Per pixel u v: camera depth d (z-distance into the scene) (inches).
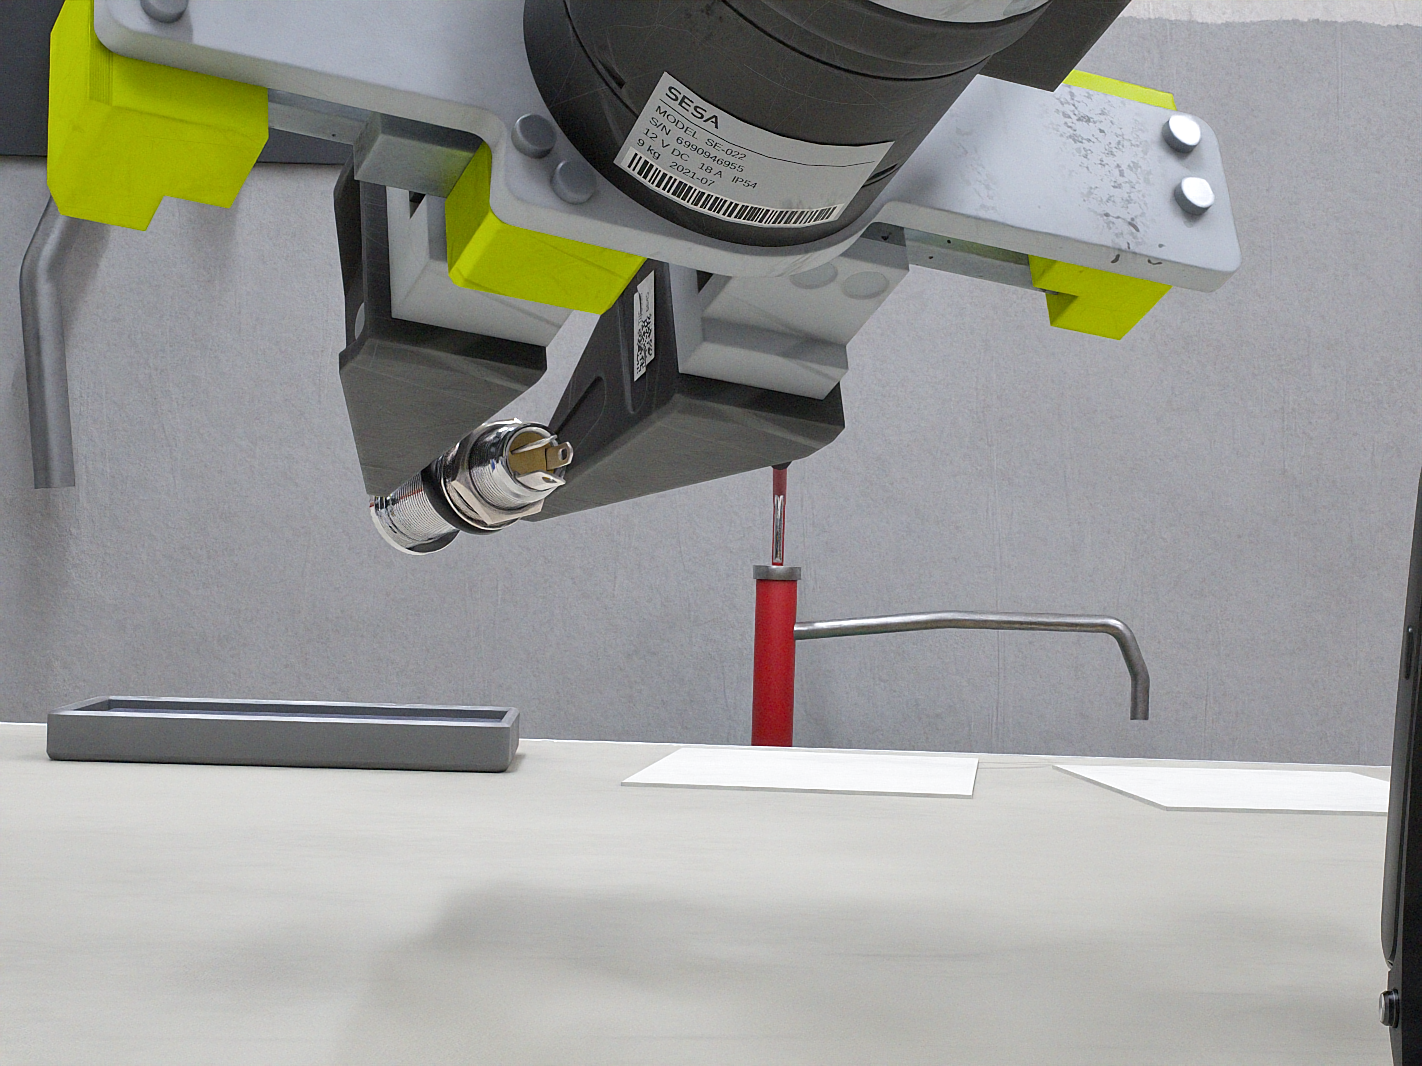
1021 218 17.33
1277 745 156.71
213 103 15.56
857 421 157.27
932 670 157.12
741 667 157.34
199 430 158.02
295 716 32.53
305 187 157.97
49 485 153.75
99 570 158.09
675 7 15.28
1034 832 25.50
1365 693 156.63
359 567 157.80
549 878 20.82
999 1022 14.94
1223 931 18.97
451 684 157.66
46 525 158.17
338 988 15.41
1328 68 156.84
